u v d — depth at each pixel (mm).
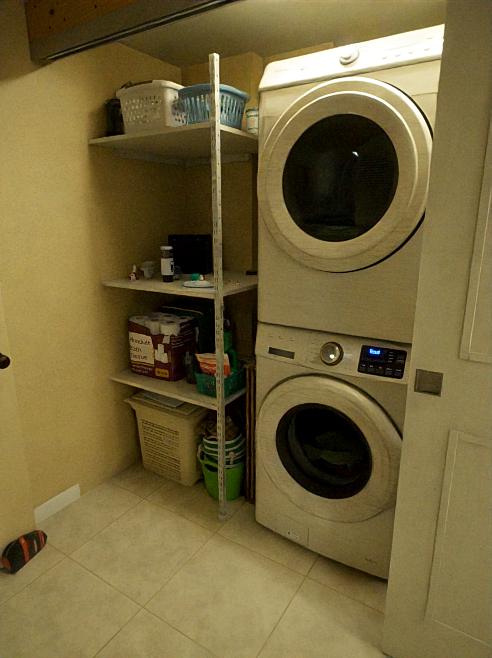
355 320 1522
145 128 1839
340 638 1470
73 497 2178
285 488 1774
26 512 1819
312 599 1620
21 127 1721
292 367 1679
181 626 1516
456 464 1149
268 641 1461
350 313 1526
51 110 1816
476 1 914
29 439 1936
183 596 1635
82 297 2072
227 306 2604
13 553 1724
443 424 1145
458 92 966
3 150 1675
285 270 1631
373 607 1585
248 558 1815
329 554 1772
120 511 2109
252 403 2028
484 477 1117
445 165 1011
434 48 1235
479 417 1091
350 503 1630
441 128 1000
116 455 2402
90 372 2173
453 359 1095
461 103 968
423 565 1265
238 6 1706
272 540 1915
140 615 1558
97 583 1695
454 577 1221
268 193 1548
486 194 977
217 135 1611
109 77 2034
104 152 2067
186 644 1452
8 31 1632
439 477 1182
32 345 1887
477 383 1077
